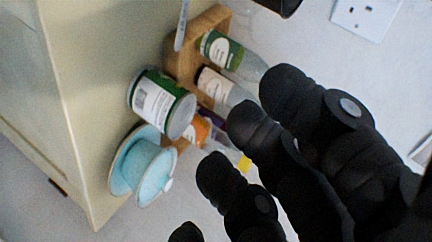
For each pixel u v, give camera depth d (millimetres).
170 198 628
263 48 588
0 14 356
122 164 466
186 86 574
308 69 555
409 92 474
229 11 535
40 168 581
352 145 66
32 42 329
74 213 575
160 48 452
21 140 561
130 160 458
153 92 413
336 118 69
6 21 356
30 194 585
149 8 390
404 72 464
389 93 492
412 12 420
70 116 350
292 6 227
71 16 292
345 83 527
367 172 63
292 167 86
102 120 405
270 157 90
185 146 638
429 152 494
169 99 406
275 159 90
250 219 92
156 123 418
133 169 452
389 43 456
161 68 480
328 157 70
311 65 547
